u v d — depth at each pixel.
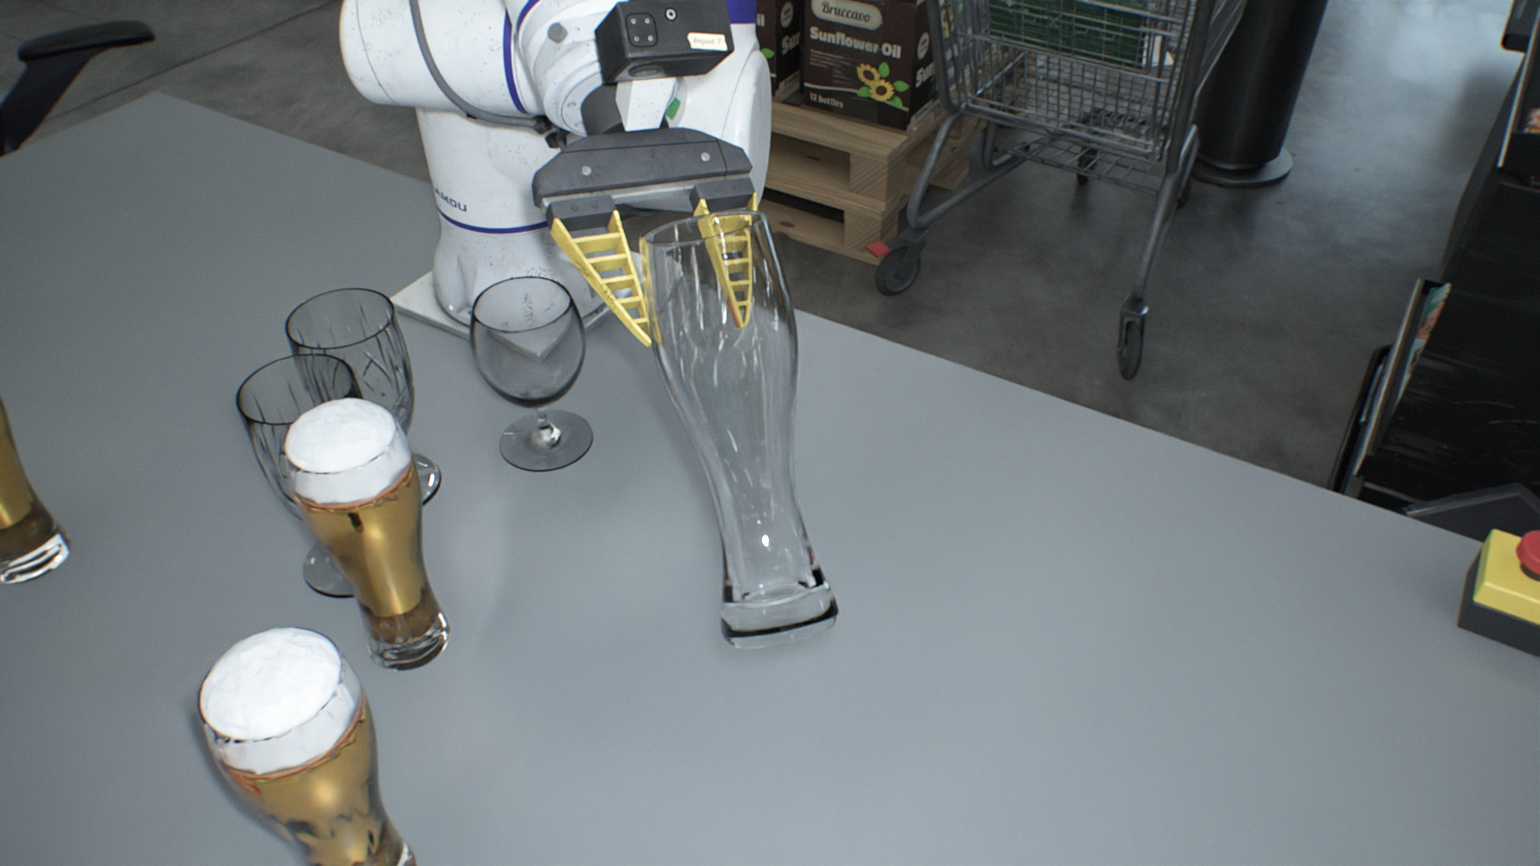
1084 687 0.861
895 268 2.542
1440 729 0.833
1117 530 0.986
